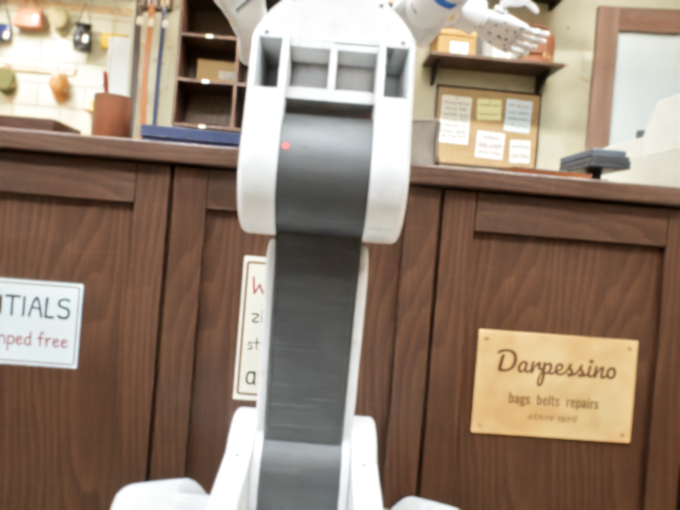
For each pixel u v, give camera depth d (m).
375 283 1.089
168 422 1.062
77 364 1.069
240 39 1.301
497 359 1.095
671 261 1.097
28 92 5.800
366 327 1.089
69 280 1.067
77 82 5.818
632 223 1.094
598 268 1.105
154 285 1.059
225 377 1.079
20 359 1.064
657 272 1.110
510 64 3.025
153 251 1.059
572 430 1.101
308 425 0.791
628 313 1.108
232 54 3.126
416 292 1.078
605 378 1.103
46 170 1.052
